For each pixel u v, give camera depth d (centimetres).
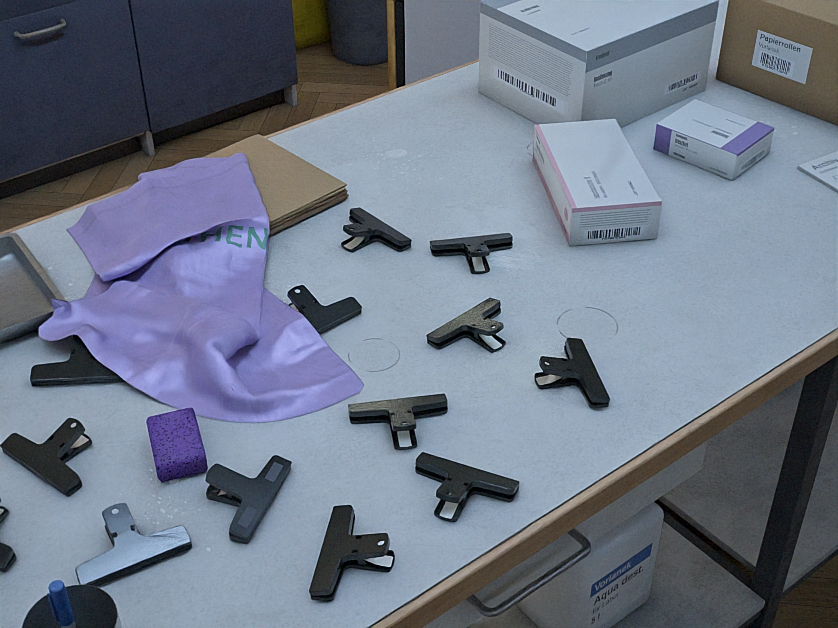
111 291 150.2
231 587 112.9
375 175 174.1
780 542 183.4
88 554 116.3
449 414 132.3
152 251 151.5
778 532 182.8
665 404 133.4
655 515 177.3
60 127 324.1
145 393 135.5
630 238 159.5
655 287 151.3
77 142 329.8
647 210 157.0
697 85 193.0
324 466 125.8
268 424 131.2
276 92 374.3
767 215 164.7
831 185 169.9
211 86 349.1
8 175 321.2
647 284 151.8
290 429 130.5
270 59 357.9
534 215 165.1
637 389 135.5
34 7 302.5
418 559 115.5
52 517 120.3
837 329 144.2
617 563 175.7
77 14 311.0
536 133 172.5
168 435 125.9
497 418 131.7
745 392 135.0
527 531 118.3
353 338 143.3
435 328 144.8
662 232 161.5
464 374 137.8
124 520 116.4
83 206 167.8
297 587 112.8
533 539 118.8
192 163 171.4
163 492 123.0
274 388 135.4
